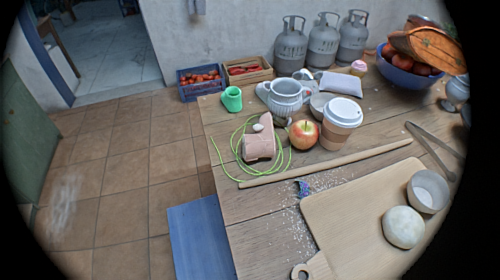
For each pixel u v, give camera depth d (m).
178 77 2.004
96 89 2.171
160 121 1.740
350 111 0.459
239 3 1.743
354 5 2.017
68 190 1.286
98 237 1.063
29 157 1.190
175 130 1.653
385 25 2.287
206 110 0.678
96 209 1.189
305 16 1.976
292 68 1.936
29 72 1.597
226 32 1.887
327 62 1.993
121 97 2.028
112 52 2.848
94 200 1.233
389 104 0.647
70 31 3.860
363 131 0.572
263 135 0.510
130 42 3.058
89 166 1.430
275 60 1.998
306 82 0.666
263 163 0.518
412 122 0.582
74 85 2.171
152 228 1.104
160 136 1.614
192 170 1.374
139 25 3.617
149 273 0.934
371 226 0.371
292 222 0.409
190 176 1.341
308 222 0.391
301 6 1.897
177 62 1.957
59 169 1.415
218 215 0.751
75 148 1.563
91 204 1.213
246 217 0.424
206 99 0.721
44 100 1.813
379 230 0.363
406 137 0.543
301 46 1.795
